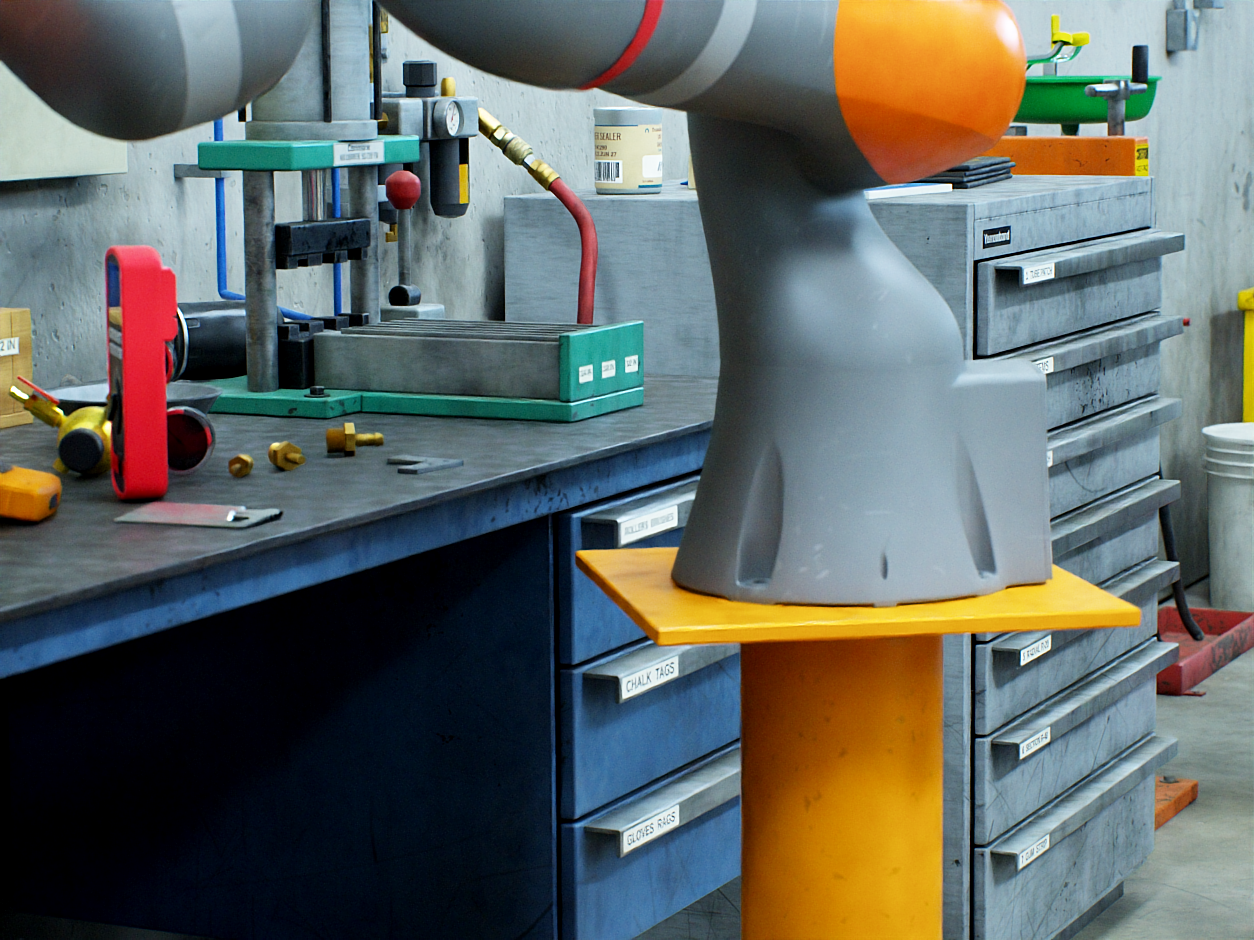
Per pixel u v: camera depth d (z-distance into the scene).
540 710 2.638
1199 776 5.171
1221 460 6.612
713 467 2.227
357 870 2.733
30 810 2.876
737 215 2.208
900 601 2.152
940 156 2.160
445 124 3.645
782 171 2.198
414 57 3.754
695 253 3.799
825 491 2.163
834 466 2.164
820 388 2.168
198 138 3.349
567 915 2.661
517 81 1.867
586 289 3.723
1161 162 6.591
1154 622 4.353
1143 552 4.289
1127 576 4.216
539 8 1.817
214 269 3.388
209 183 3.371
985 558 2.217
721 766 2.877
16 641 1.934
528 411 2.771
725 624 2.092
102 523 2.197
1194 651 6.183
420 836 2.702
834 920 2.226
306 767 2.743
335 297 3.119
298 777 2.748
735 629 2.088
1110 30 6.229
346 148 2.880
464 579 2.655
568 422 2.756
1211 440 6.642
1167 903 4.414
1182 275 6.773
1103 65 6.199
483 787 2.670
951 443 2.198
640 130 3.902
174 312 2.274
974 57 2.121
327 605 2.716
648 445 2.738
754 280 2.196
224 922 2.798
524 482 2.531
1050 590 2.212
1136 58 4.817
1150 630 4.337
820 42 2.061
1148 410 4.167
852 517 2.158
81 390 2.673
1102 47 6.188
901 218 3.681
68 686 2.842
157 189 3.284
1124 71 6.326
